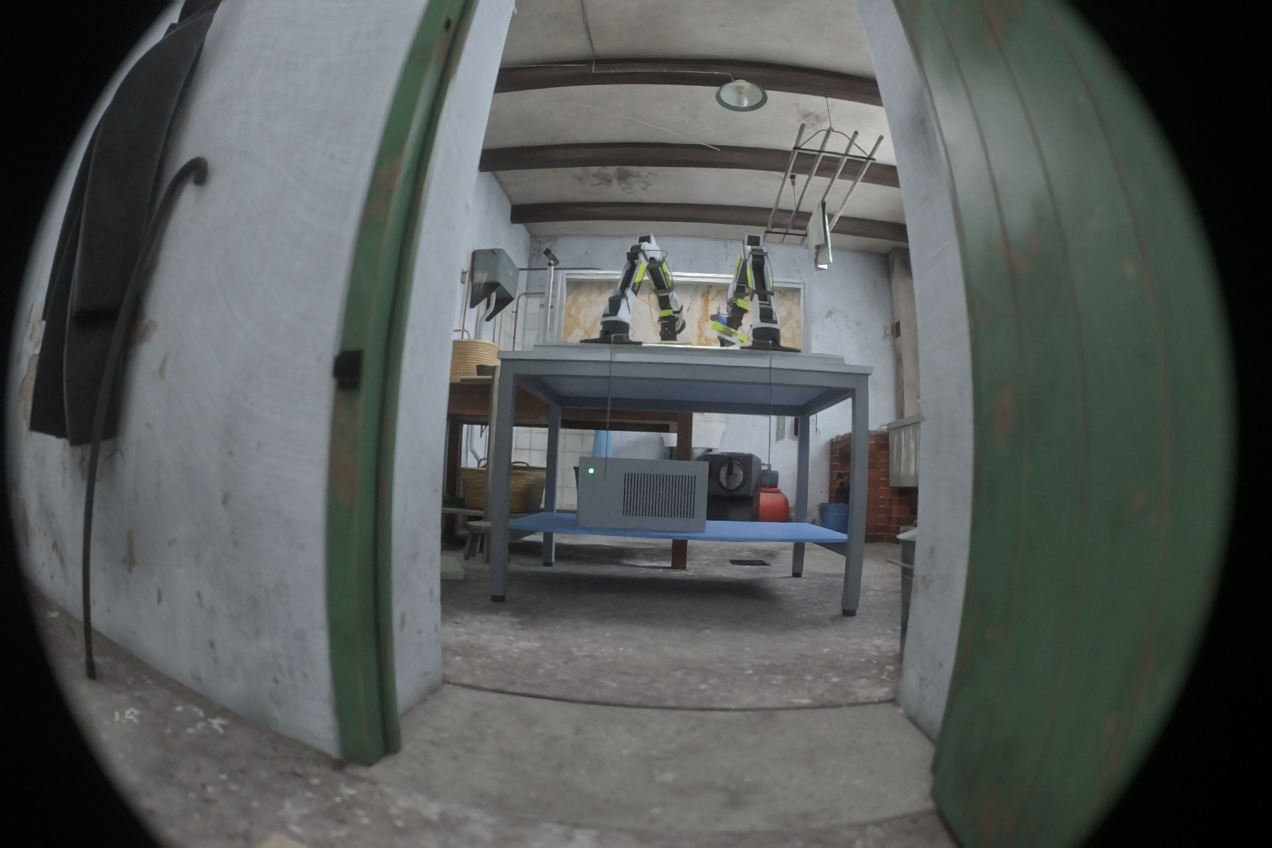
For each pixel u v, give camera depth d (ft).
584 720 2.782
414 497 2.858
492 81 3.415
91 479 1.829
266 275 2.131
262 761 1.676
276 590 1.998
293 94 2.240
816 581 7.357
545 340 7.182
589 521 5.978
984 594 1.596
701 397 7.680
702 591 6.664
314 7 2.320
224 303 2.144
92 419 1.934
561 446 16.178
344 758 1.937
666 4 6.902
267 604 1.997
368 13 2.249
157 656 2.051
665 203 14.217
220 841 1.042
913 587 2.932
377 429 2.160
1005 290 1.509
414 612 2.821
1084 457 1.062
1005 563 1.472
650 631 4.740
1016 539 1.417
